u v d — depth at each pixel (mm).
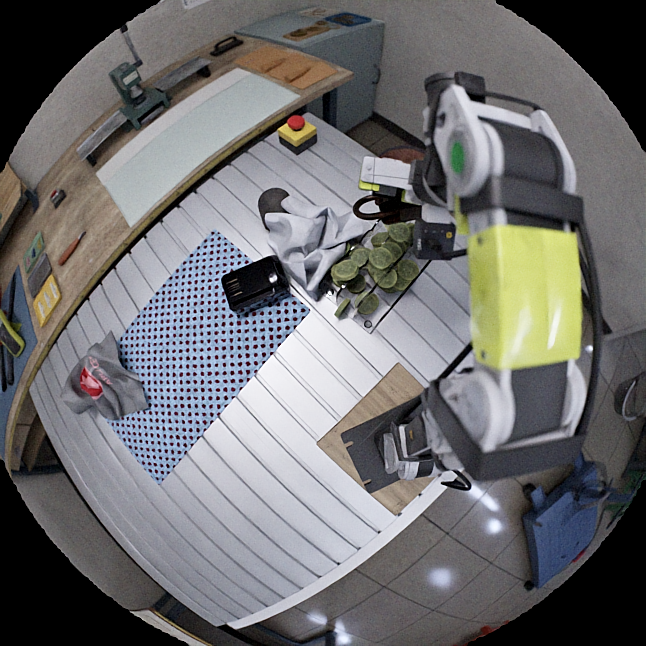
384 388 548
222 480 519
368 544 490
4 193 509
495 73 888
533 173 134
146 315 590
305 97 799
